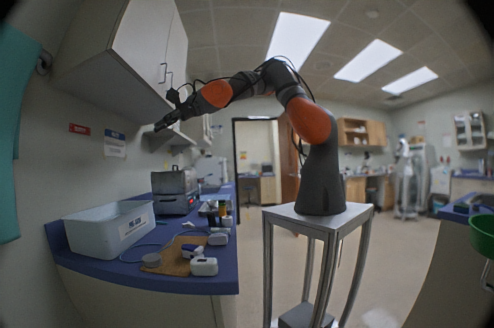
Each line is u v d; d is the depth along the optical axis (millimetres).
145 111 775
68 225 332
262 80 775
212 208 1005
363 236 643
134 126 928
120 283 302
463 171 1371
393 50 1205
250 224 3400
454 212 348
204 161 2351
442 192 1718
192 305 313
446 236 369
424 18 469
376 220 2663
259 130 5233
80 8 236
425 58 1024
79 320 291
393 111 3289
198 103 627
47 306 187
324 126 582
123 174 817
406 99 2490
